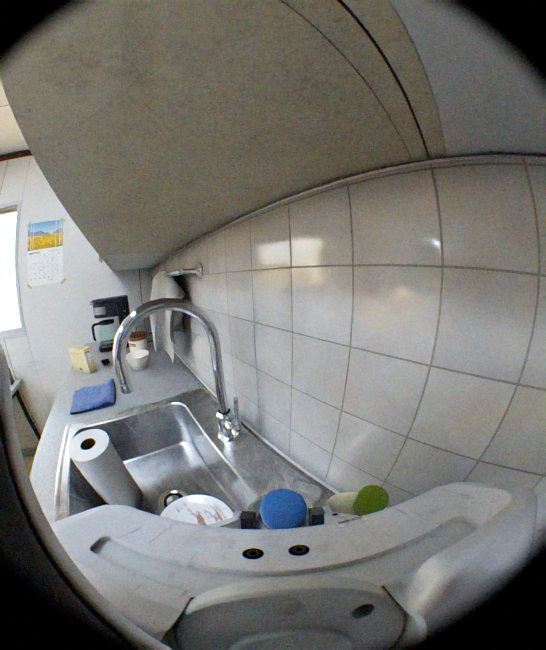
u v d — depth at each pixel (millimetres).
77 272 1019
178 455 517
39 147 55
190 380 721
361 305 212
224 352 509
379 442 202
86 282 1075
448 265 131
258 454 376
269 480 304
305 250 263
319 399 279
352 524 53
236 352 457
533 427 53
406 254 163
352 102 77
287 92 75
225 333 487
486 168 75
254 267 358
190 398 597
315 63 50
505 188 68
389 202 163
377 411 205
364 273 204
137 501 303
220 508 336
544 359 56
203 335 613
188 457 514
